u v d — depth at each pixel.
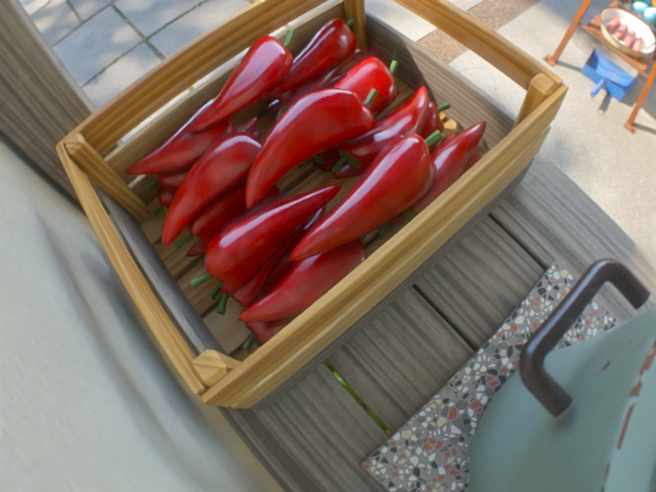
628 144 1.303
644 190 1.227
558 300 0.431
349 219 0.353
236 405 0.332
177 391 0.441
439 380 0.431
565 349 0.317
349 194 0.364
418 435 0.392
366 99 0.414
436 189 0.393
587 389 0.189
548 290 0.437
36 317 0.266
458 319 0.455
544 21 1.571
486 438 0.328
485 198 0.411
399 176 0.354
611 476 0.124
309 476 0.402
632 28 1.235
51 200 0.476
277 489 0.456
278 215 0.400
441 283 0.473
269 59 0.424
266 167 0.396
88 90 1.637
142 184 0.508
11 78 0.361
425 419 0.398
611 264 0.211
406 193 0.361
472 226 0.476
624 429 0.131
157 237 0.515
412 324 0.458
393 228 0.476
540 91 0.354
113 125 0.416
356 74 0.460
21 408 0.178
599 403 0.166
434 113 0.464
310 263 0.381
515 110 1.392
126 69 1.655
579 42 1.513
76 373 0.268
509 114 0.448
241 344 0.455
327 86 0.538
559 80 0.353
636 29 1.233
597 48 1.496
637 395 0.136
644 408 0.133
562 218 0.489
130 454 0.251
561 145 1.322
